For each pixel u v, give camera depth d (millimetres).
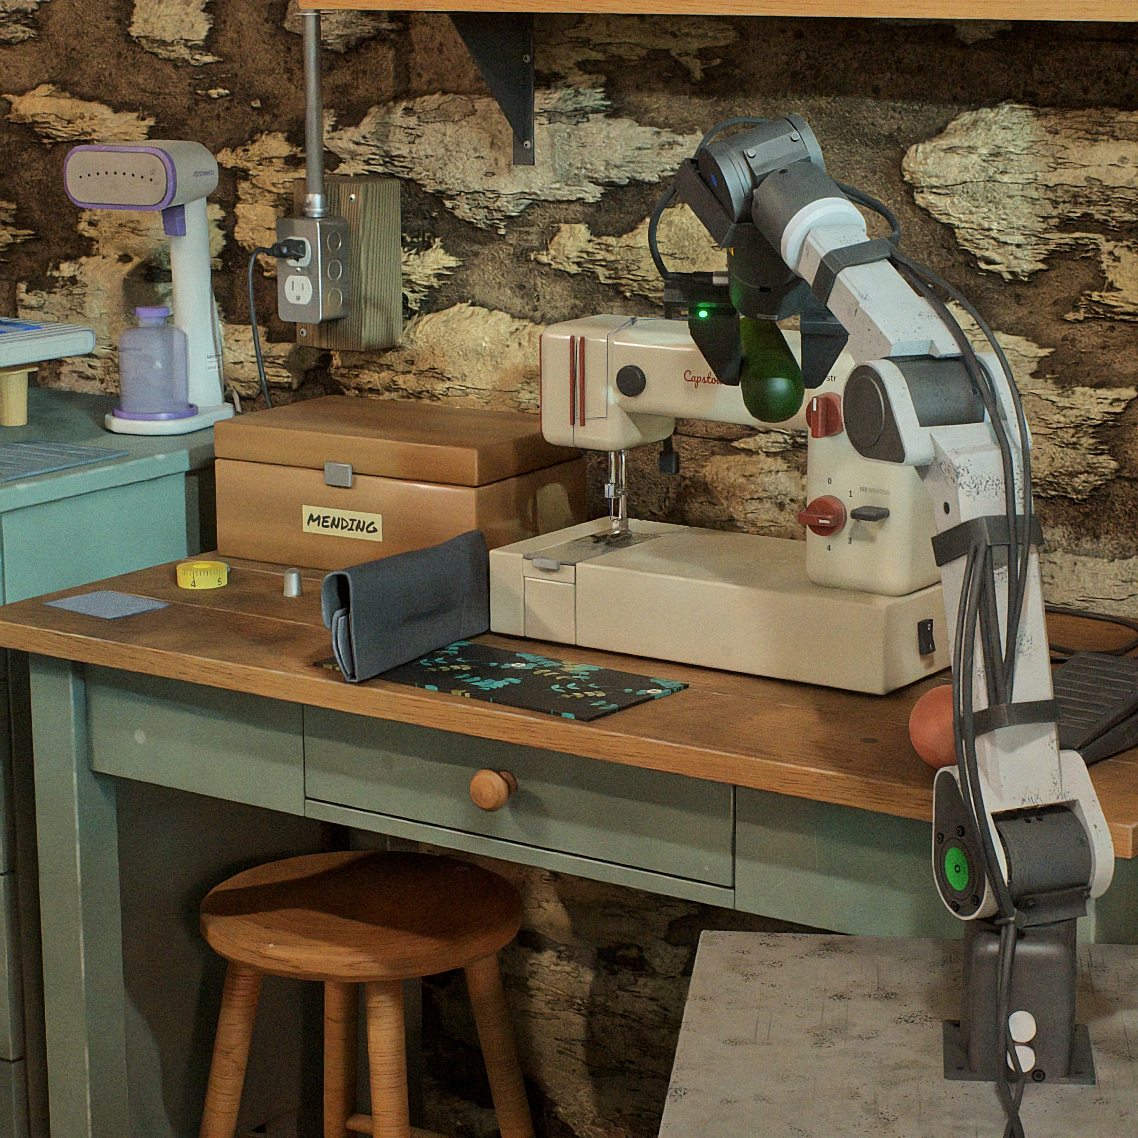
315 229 2909
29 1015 2785
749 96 2742
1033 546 1766
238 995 2685
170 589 2655
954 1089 1738
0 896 2743
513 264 2923
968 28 2588
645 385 2391
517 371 2920
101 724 2561
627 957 2986
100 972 2626
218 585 2665
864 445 1807
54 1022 2642
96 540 2783
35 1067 2800
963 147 2596
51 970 2631
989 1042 1744
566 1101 3075
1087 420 2576
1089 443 2585
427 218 2992
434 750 2346
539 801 2293
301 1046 3134
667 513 2860
